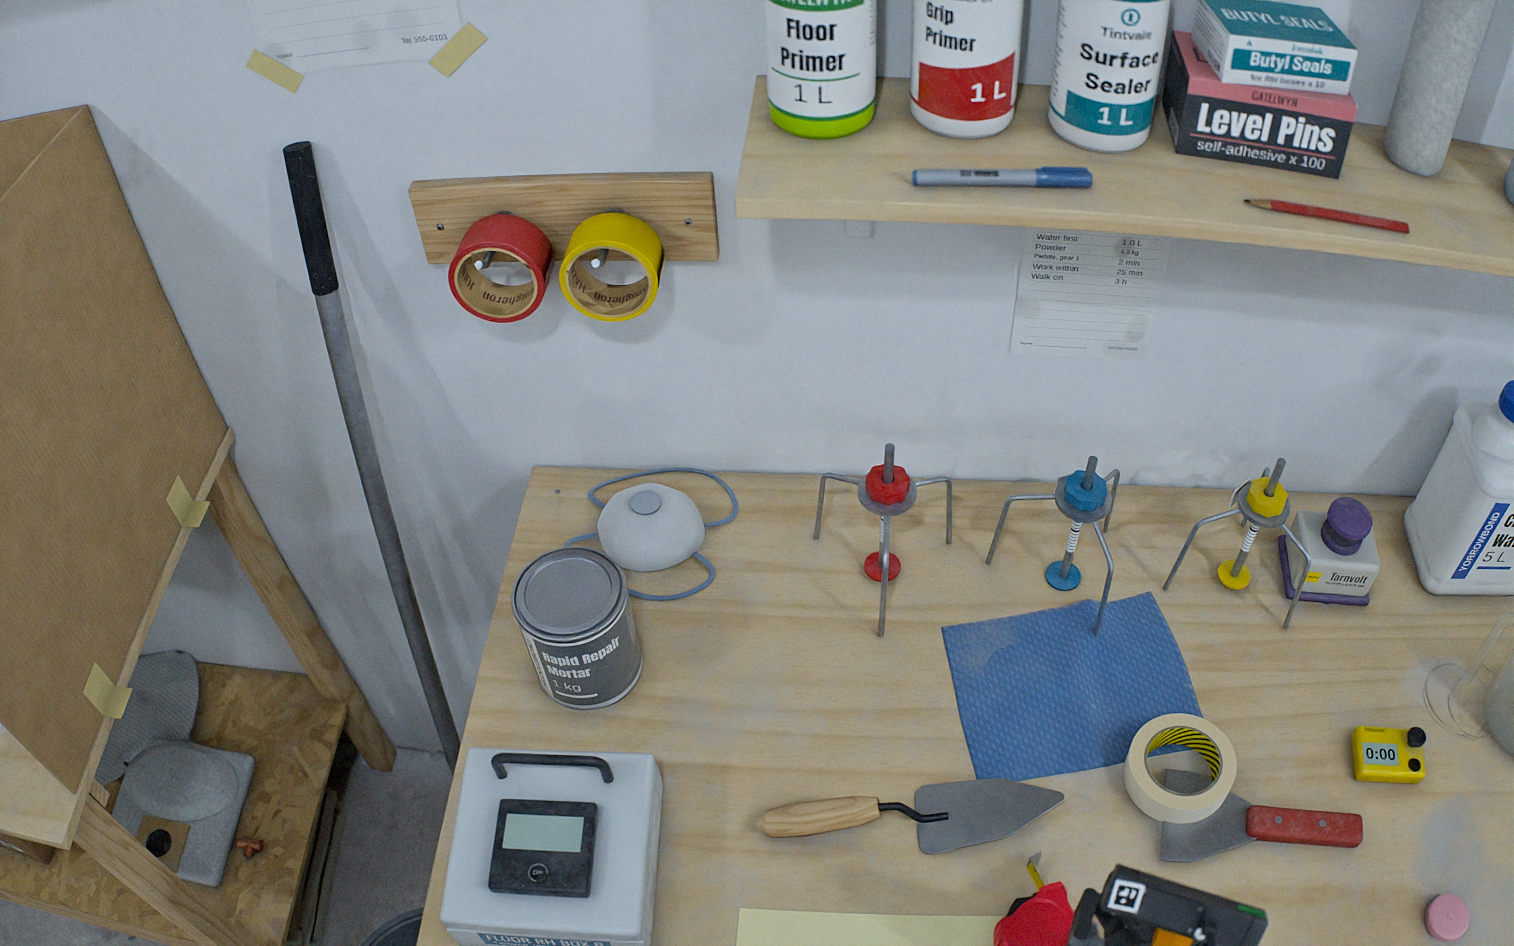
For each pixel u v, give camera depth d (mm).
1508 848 960
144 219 1113
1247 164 852
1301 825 991
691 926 995
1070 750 1091
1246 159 848
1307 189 829
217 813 1626
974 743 1104
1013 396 1229
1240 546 1244
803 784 1086
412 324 1217
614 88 979
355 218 1107
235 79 976
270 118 1013
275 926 1534
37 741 960
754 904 1007
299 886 1709
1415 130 818
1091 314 1129
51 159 941
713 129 1006
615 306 1086
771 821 1034
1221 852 1004
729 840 1051
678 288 1155
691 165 1039
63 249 983
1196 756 1075
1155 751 1083
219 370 1292
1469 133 892
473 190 1054
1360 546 1147
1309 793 1034
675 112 995
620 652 1109
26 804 1009
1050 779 1073
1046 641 1177
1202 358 1159
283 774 1710
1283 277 1062
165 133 1025
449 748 1539
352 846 1891
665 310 1179
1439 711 1077
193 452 1281
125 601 1136
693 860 1038
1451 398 1153
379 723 1951
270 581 1545
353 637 1733
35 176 919
